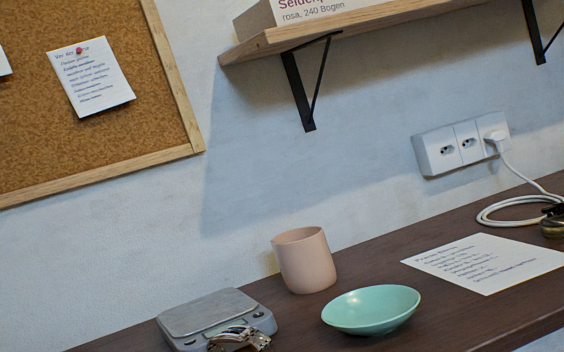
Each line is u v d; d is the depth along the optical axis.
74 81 0.906
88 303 0.944
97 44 0.913
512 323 0.644
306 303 0.854
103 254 0.947
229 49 0.915
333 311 0.747
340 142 1.075
